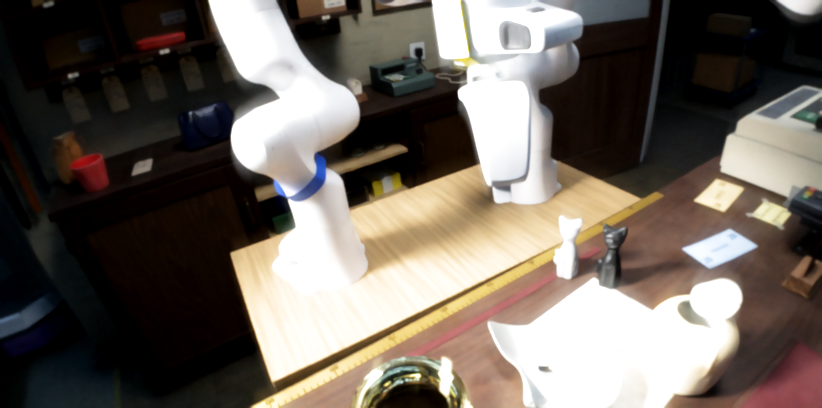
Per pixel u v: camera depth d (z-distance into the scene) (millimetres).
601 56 2445
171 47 1329
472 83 449
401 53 2078
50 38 1247
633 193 2732
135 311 1485
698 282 712
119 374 1801
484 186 1224
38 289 1921
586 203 1102
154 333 1558
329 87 774
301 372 737
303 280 921
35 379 1781
